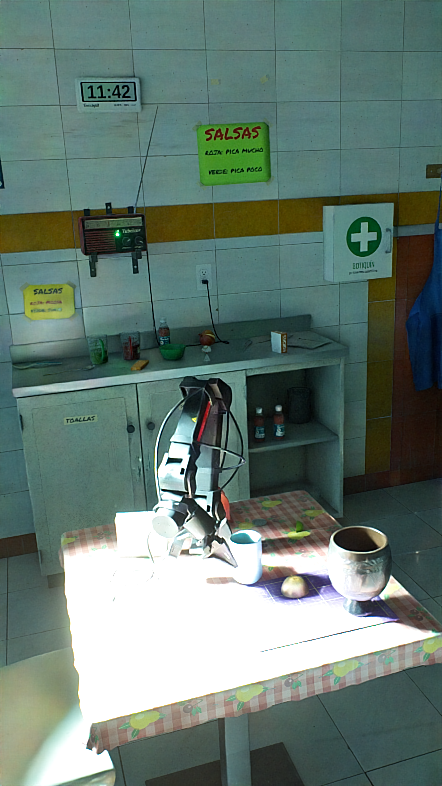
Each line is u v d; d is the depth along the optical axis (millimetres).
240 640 1299
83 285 2873
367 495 3544
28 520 3089
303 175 3020
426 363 3433
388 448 3560
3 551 3096
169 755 1970
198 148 2853
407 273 3310
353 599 1323
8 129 2627
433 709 2092
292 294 3162
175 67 2741
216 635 1317
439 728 2018
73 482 2666
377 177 3125
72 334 2916
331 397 3024
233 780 1657
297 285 3156
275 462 3377
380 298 3302
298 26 2837
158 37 2692
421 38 3005
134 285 2936
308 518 1762
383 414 3493
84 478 2675
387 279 3285
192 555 1611
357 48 2934
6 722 1545
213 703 1174
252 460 3336
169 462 1434
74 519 2710
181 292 3005
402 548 3016
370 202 3149
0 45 2541
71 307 2881
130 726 1135
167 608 1410
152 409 2678
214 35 2751
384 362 3408
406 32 2978
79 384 2558
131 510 2773
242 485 2895
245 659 1246
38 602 2749
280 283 3129
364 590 1295
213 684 1187
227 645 1286
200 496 1585
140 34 2670
